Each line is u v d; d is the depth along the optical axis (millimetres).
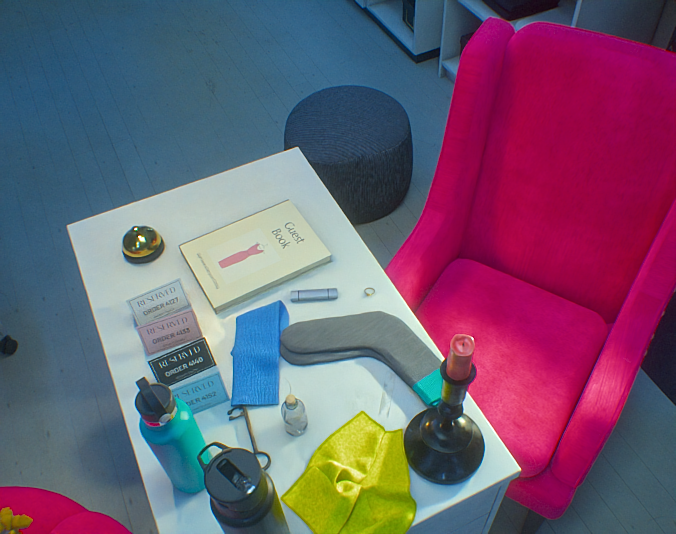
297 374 1158
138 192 2569
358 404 1115
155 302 1227
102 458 1878
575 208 1452
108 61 3157
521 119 1426
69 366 2079
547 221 1510
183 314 1180
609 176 1375
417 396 1120
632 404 1906
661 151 1304
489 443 1061
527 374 1452
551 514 1413
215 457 793
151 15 3408
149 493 1035
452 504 1002
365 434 1075
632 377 1307
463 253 1768
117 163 2684
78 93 3004
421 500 1008
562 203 1461
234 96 2933
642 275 1386
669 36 2195
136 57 3168
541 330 1520
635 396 1921
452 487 1018
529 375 1450
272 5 3414
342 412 1107
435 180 1539
